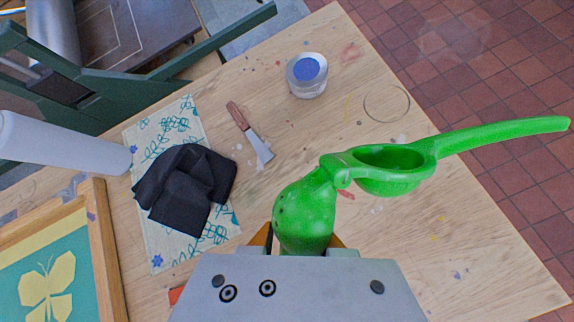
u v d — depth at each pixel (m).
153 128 0.528
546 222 0.972
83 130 0.645
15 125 0.323
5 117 0.320
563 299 0.295
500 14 1.243
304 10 1.564
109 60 0.607
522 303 0.304
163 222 0.454
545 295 0.300
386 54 1.341
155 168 0.471
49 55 0.442
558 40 1.142
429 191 0.363
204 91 0.521
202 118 0.503
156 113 0.537
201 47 0.571
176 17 0.588
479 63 1.203
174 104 0.531
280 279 0.094
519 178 1.034
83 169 0.433
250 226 0.416
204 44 0.569
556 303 0.296
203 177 0.442
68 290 0.466
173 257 0.435
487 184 1.057
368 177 0.126
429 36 1.306
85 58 0.633
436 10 1.336
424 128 0.389
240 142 0.466
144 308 0.424
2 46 0.395
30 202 0.561
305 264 0.101
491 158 1.080
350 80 0.443
